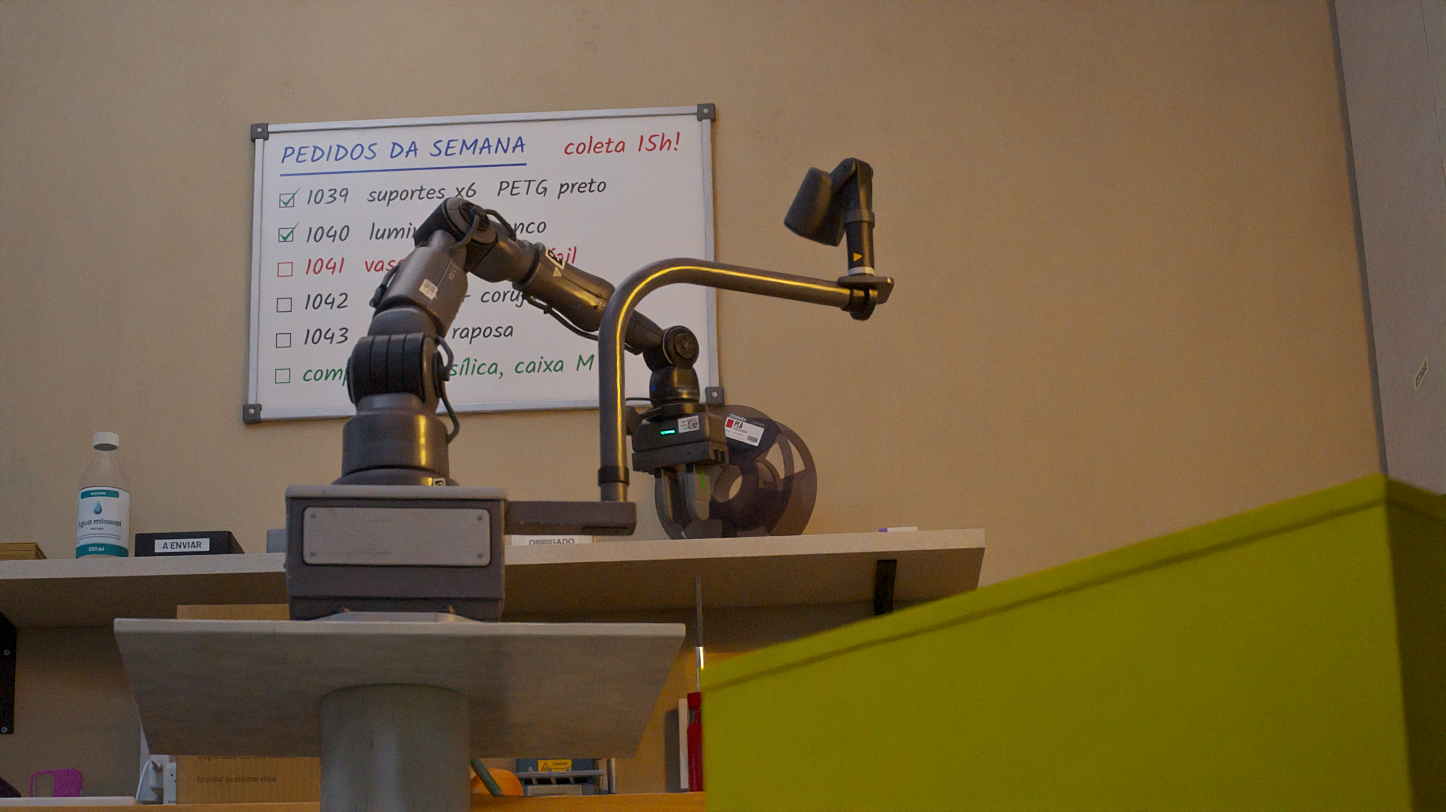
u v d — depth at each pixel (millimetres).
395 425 2876
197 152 4149
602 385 2929
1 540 3971
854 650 1767
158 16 4221
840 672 1771
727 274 3026
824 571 3757
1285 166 4091
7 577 3703
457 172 4116
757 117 4138
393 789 2740
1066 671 1646
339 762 2766
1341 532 1531
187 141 4155
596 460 3983
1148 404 3984
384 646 2642
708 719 1844
